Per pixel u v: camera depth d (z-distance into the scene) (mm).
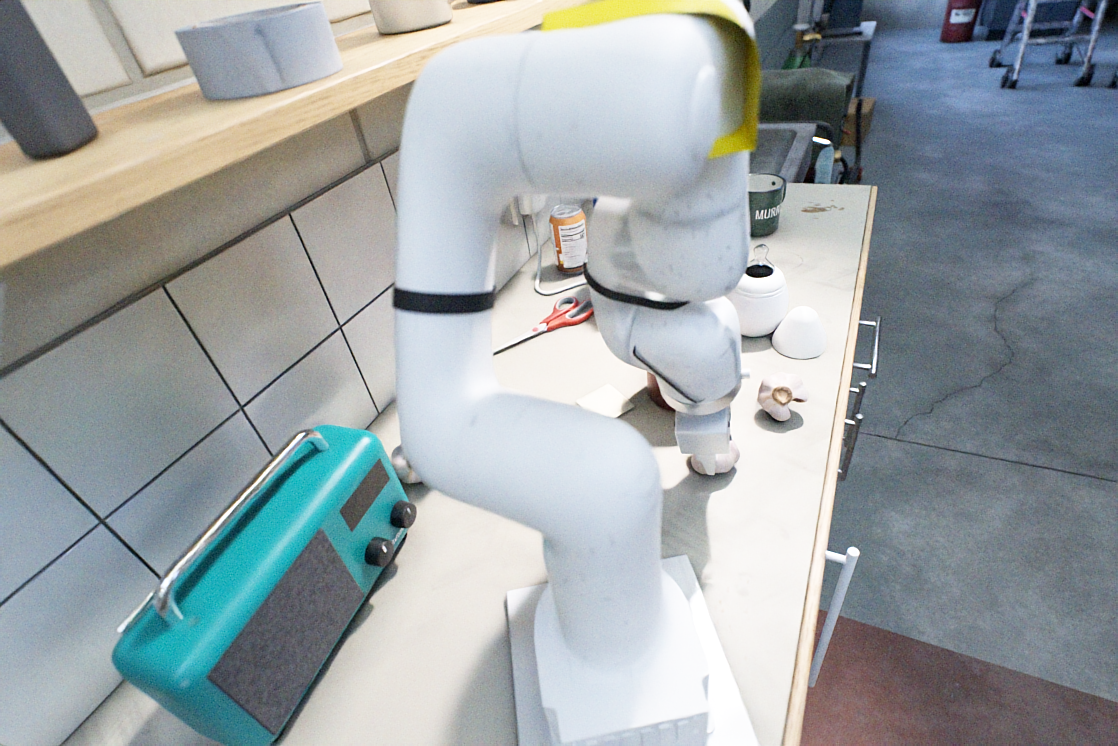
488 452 332
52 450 471
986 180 3105
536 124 277
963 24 5215
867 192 1161
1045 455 1694
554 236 1017
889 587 1452
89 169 317
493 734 478
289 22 411
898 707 1245
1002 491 1620
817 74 1883
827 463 651
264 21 401
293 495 505
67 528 491
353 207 709
